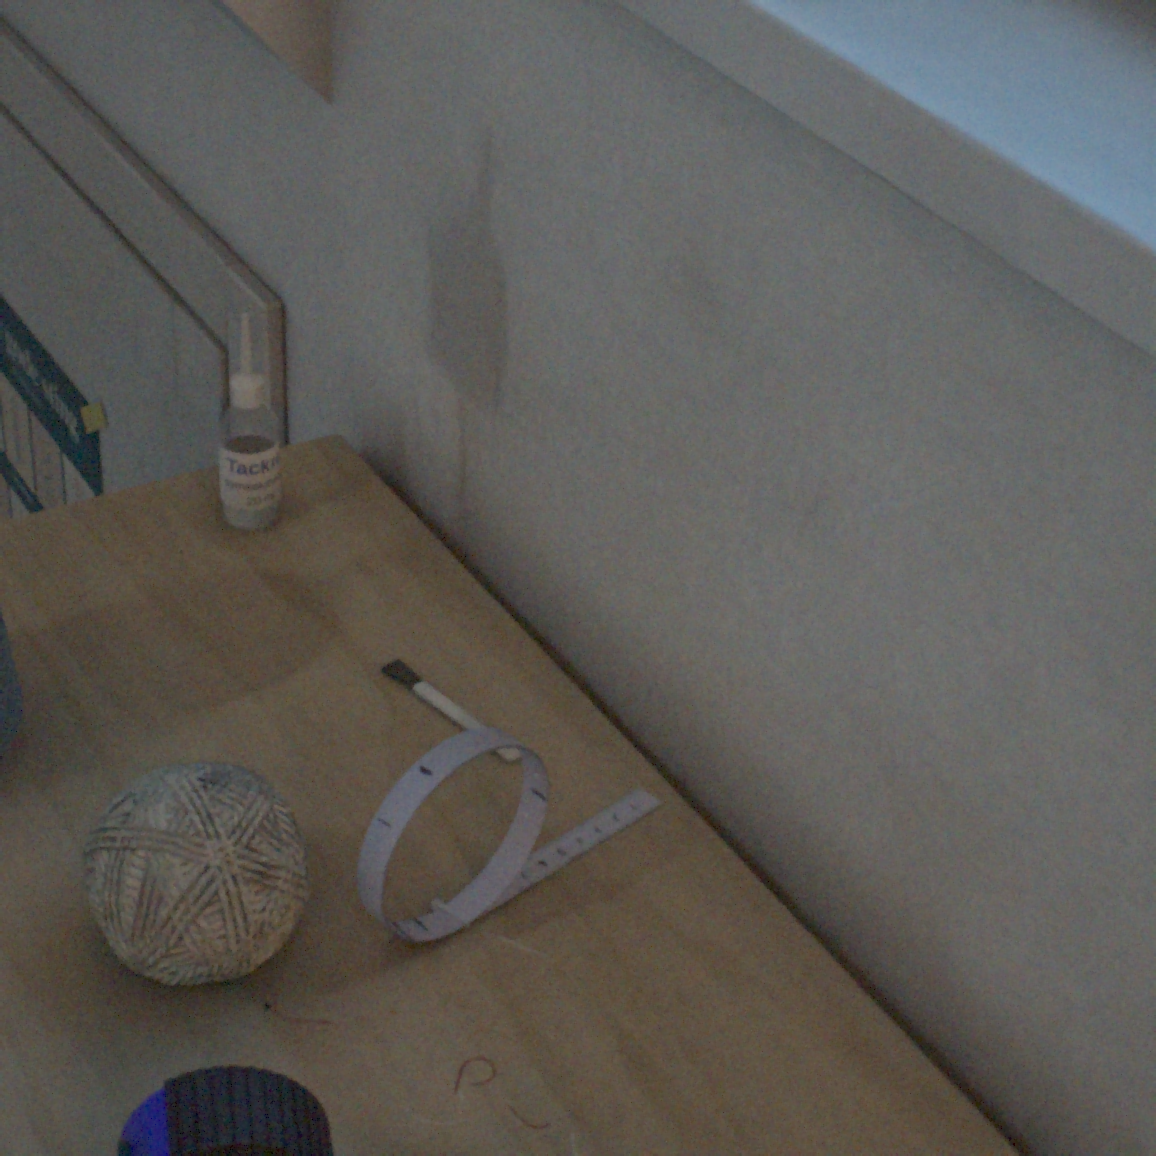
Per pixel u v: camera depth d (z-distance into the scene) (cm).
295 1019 87.2
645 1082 85.2
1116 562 72.9
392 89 107.8
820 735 90.2
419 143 106.8
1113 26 76.0
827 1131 83.6
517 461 106.4
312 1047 86.1
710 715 97.1
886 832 87.9
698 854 95.0
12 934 90.3
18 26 151.9
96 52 140.5
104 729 100.3
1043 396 73.9
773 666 91.8
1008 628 78.4
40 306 159.6
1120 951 77.6
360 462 117.4
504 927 91.4
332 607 107.7
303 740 100.1
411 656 104.9
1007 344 74.8
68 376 158.1
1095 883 77.8
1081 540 74.1
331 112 114.1
